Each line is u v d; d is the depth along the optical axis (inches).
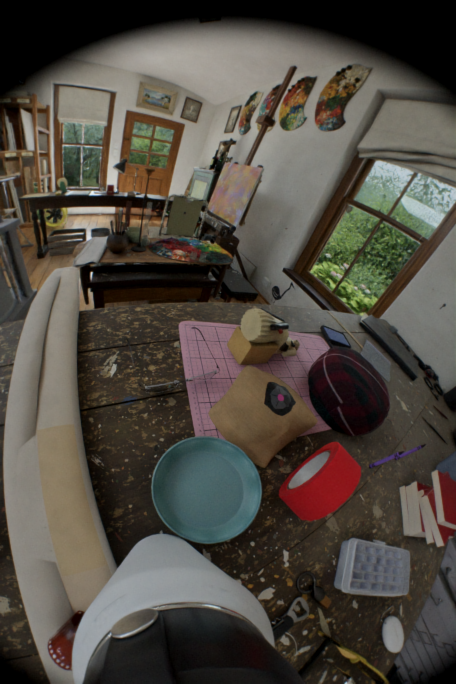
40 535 5.23
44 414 8.24
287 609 7.02
